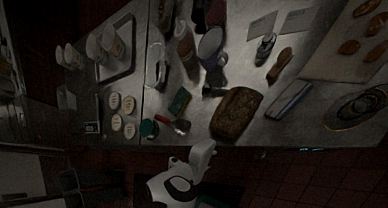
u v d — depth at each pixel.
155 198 0.419
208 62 0.474
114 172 1.978
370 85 0.364
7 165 2.210
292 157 0.789
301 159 1.036
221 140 0.588
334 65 0.386
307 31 0.397
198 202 1.440
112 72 0.813
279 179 1.136
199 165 0.440
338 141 0.416
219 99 0.556
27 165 2.428
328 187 0.996
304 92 0.416
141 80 0.725
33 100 1.728
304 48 0.408
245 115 0.475
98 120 0.955
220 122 0.517
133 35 0.688
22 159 2.348
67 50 0.871
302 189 1.075
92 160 2.554
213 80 0.551
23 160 2.363
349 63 0.372
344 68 0.378
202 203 1.324
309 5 0.385
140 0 0.629
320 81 0.407
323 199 1.025
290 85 0.429
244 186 1.289
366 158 0.874
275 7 0.419
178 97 0.620
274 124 0.485
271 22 0.429
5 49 1.475
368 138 0.385
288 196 1.132
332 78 0.393
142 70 0.708
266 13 0.432
